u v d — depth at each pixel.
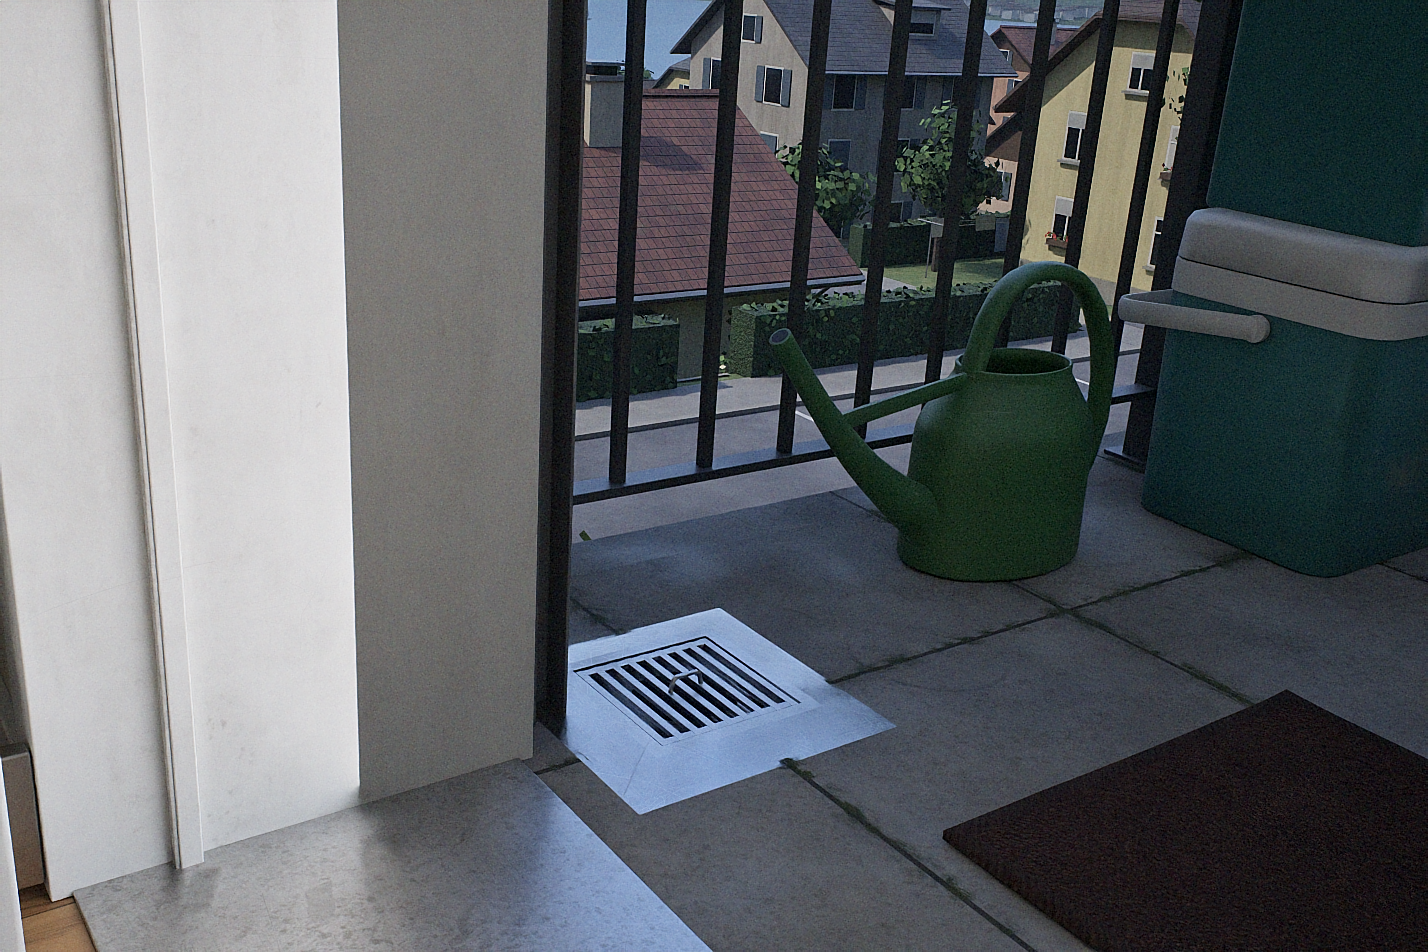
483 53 0.812
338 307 0.810
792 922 0.847
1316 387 1.369
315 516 0.844
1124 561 1.424
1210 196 1.500
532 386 0.904
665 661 1.142
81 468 0.754
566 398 0.978
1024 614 1.287
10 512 0.740
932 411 1.335
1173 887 0.893
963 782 1.008
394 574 0.889
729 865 0.897
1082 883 0.886
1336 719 1.113
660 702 1.075
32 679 0.775
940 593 1.320
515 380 0.895
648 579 1.309
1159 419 1.531
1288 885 0.901
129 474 0.770
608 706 1.062
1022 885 0.880
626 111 1.155
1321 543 1.401
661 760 0.995
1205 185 1.608
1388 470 1.401
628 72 1.144
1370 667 1.228
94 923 0.802
